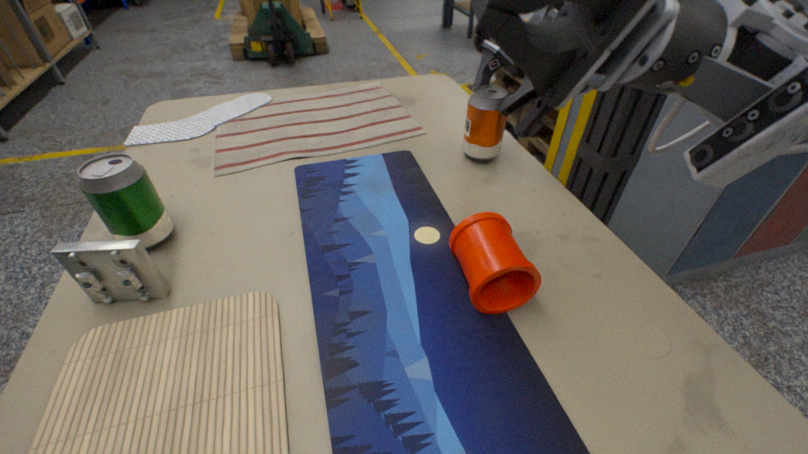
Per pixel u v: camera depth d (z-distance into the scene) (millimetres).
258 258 487
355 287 449
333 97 867
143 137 716
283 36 3089
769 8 227
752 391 362
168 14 4475
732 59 238
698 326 416
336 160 661
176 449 316
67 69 3080
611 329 412
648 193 1315
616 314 427
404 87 920
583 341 401
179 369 369
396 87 920
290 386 362
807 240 1521
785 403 353
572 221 548
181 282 457
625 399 355
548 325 415
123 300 436
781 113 212
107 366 370
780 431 335
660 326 415
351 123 773
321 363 376
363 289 447
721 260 1377
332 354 383
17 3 2495
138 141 704
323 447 322
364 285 451
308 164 651
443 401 349
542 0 190
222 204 571
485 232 416
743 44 233
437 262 480
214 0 5068
